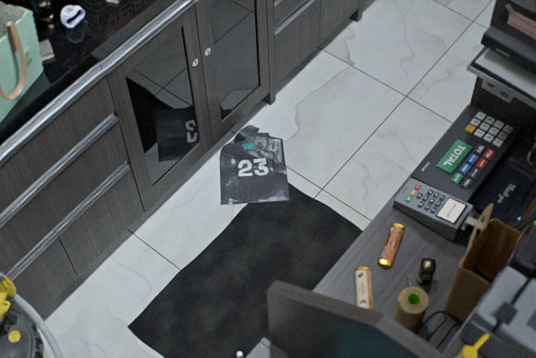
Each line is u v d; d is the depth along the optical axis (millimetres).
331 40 3562
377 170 3137
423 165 1949
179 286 2860
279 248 2941
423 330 1718
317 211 3030
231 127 3158
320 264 2897
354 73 3441
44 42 2237
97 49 2246
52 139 2268
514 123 2016
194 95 2797
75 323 2786
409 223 1880
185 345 2725
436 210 1840
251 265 2903
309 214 3023
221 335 2744
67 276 2726
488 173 1911
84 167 2476
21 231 2370
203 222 3021
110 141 2521
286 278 2868
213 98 2919
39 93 2145
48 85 2161
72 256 2687
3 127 2085
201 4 2528
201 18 2572
